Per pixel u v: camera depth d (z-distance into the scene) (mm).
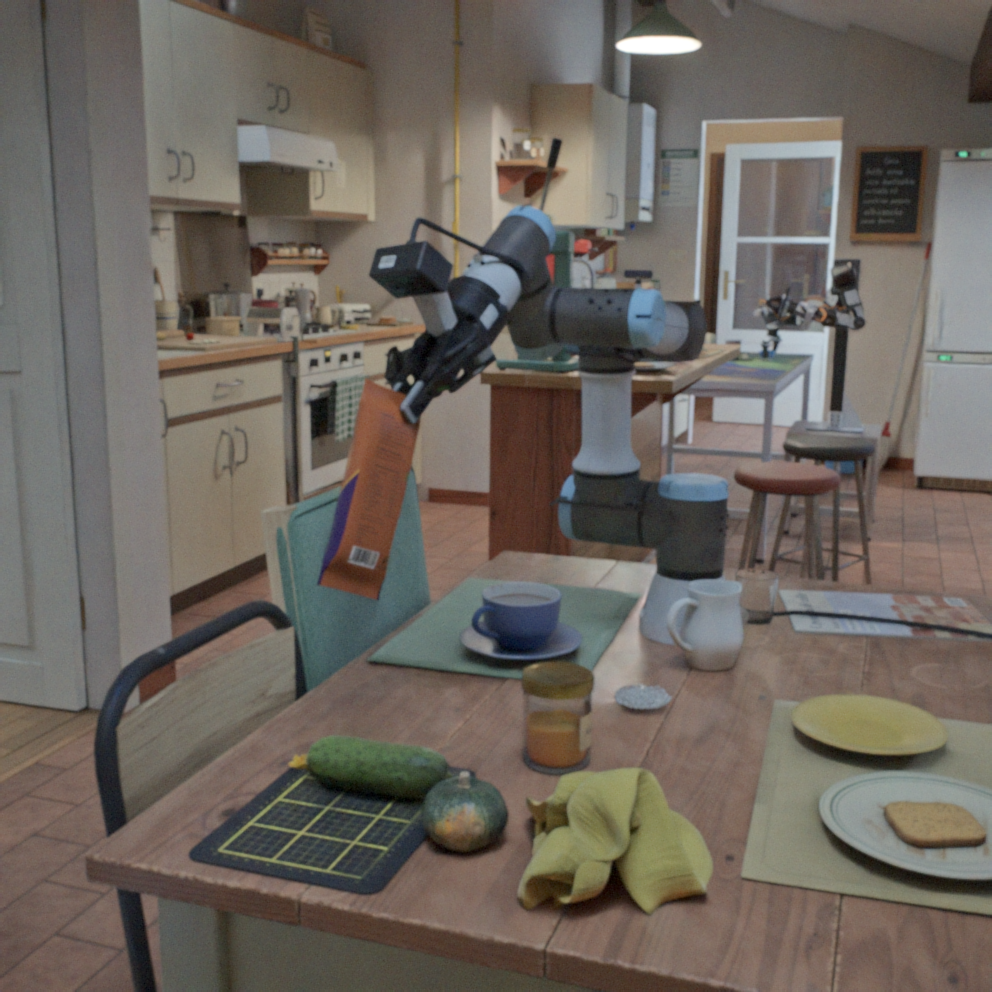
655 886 900
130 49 3055
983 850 965
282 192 5248
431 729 1234
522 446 3321
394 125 5727
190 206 4345
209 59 4387
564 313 1283
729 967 825
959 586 4586
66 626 3177
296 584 1497
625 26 7361
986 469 6340
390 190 5798
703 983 811
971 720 1274
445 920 879
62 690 3224
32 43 2864
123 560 3175
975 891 919
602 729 1239
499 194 5740
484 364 1142
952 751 1182
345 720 1255
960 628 1556
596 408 1522
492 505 3386
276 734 1217
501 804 986
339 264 5963
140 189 3140
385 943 890
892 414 7096
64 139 2942
